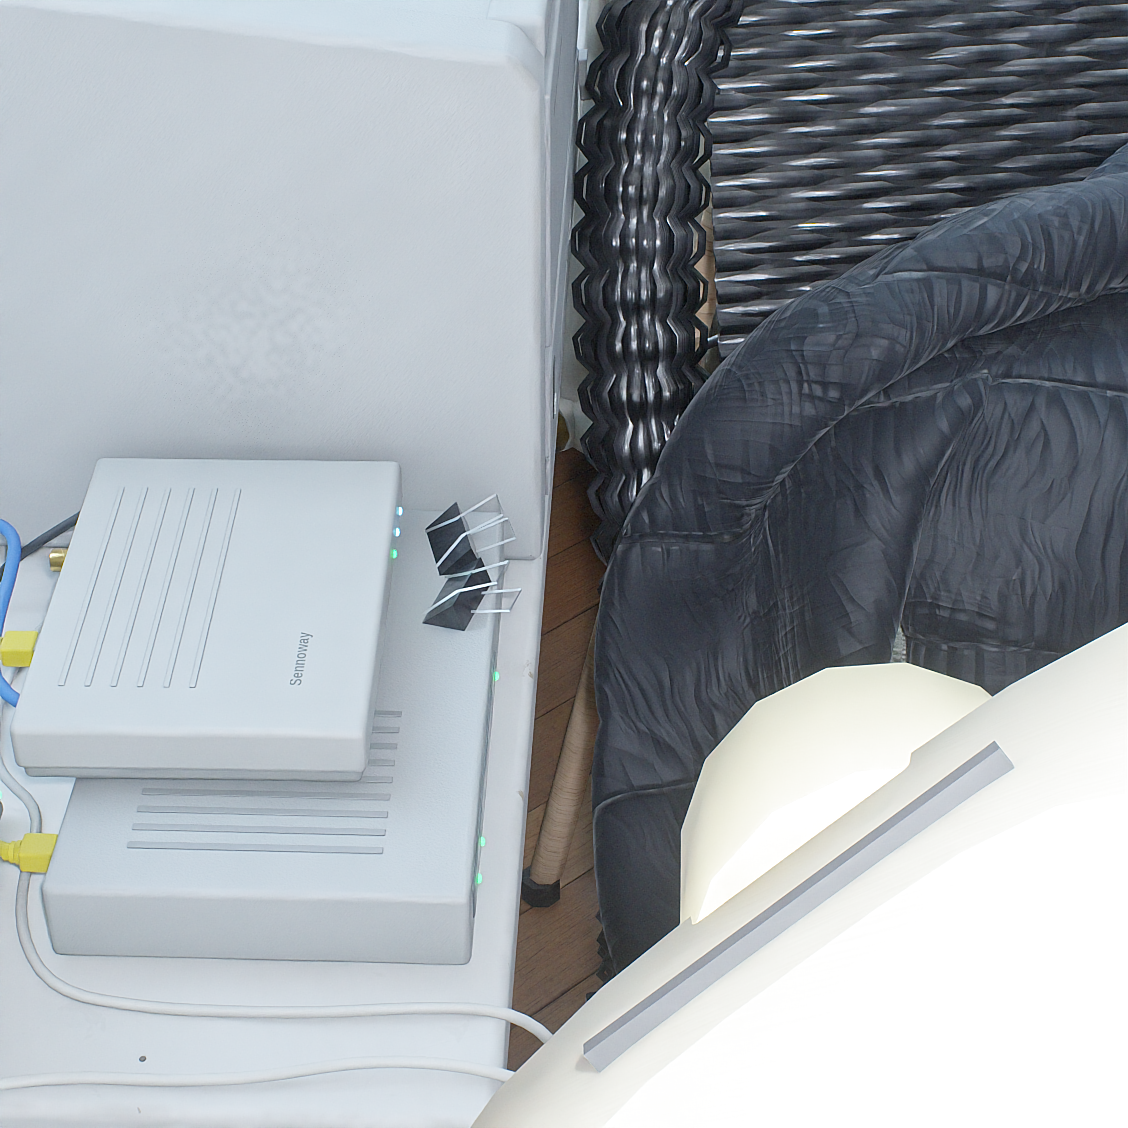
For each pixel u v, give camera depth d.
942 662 1.083
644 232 1.131
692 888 0.208
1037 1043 0.130
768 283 1.168
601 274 1.146
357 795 0.765
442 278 0.844
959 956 0.145
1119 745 0.158
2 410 0.888
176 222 0.835
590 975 1.702
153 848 0.745
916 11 1.147
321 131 0.810
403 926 0.735
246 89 0.802
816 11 1.147
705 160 1.148
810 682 0.233
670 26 1.117
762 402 1.065
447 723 0.797
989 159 1.170
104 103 0.807
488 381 0.870
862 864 0.171
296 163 0.818
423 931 0.736
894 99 1.159
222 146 0.815
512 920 0.771
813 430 1.066
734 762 0.224
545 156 0.852
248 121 0.809
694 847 0.219
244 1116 0.701
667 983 0.175
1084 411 1.063
